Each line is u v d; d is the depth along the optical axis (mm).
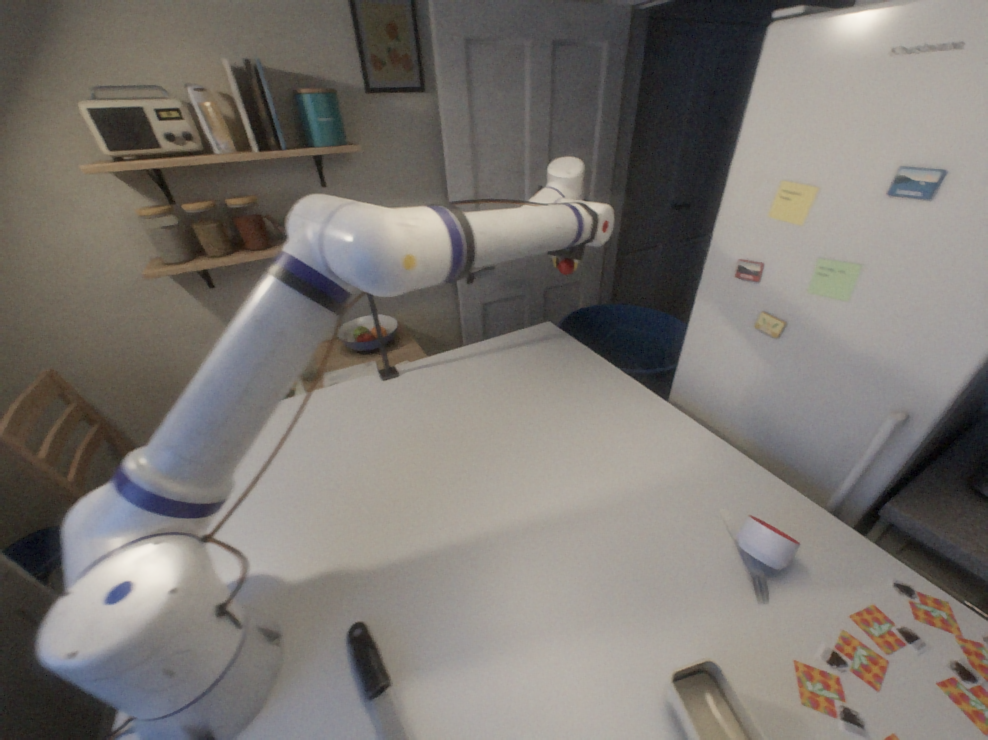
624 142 2006
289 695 619
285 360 635
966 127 597
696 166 2562
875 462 835
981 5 554
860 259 756
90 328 1444
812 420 922
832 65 708
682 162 2470
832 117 730
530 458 1015
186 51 1234
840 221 765
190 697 521
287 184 1526
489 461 1012
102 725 1112
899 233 697
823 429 907
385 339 1734
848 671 616
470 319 2052
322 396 1274
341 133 1403
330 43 1391
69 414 1368
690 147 2443
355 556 809
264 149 1393
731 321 1026
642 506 882
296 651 670
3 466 1515
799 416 946
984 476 837
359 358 1739
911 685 600
